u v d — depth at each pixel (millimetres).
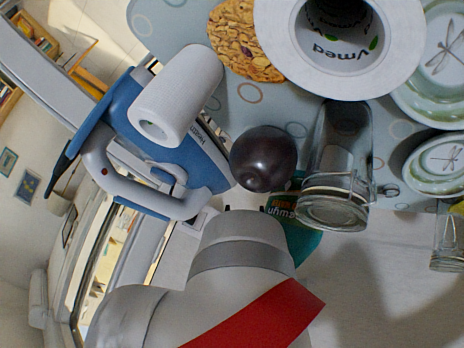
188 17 108
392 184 185
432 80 67
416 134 114
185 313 72
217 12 93
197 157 260
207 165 280
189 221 441
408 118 107
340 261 278
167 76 113
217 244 117
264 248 112
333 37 52
